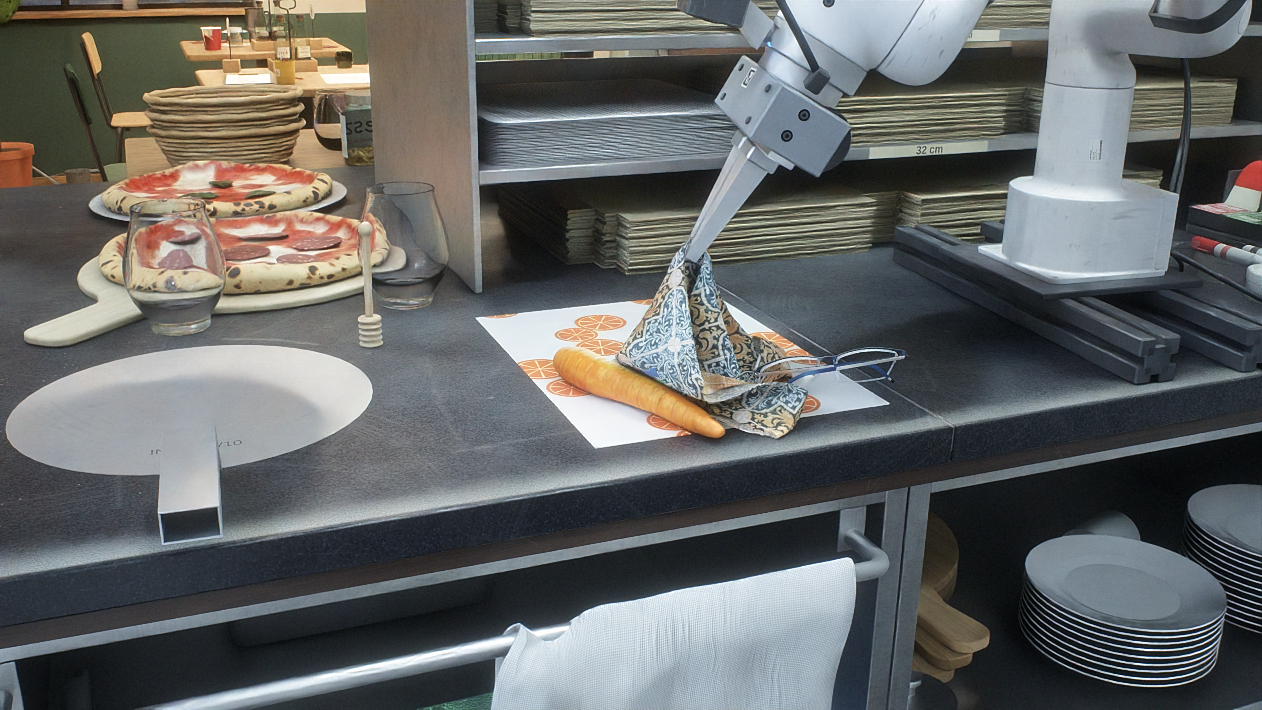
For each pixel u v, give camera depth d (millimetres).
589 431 891
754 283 1272
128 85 5989
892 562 969
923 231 1341
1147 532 1610
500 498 787
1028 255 1147
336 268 1219
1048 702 1251
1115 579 1349
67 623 714
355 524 751
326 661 1238
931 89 1412
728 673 847
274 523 750
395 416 916
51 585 691
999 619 1402
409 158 1446
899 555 969
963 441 916
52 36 5795
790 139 829
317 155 2066
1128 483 1754
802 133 829
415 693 1188
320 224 1399
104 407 924
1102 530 1472
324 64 6309
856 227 1390
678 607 828
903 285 1272
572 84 1475
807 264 1347
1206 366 1043
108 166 4357
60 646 735
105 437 870
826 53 836
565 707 786
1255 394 1024
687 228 1304
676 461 845
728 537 1230
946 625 1311
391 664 764
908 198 1423
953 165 1591
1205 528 1386
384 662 764
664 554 1402
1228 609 1384
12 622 689
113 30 5886
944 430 906
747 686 862
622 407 937
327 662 1236
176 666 1225
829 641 876
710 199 915
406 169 1470
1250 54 1569
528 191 1437
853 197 1391
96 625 721
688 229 1303
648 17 1212
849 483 903
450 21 1189
